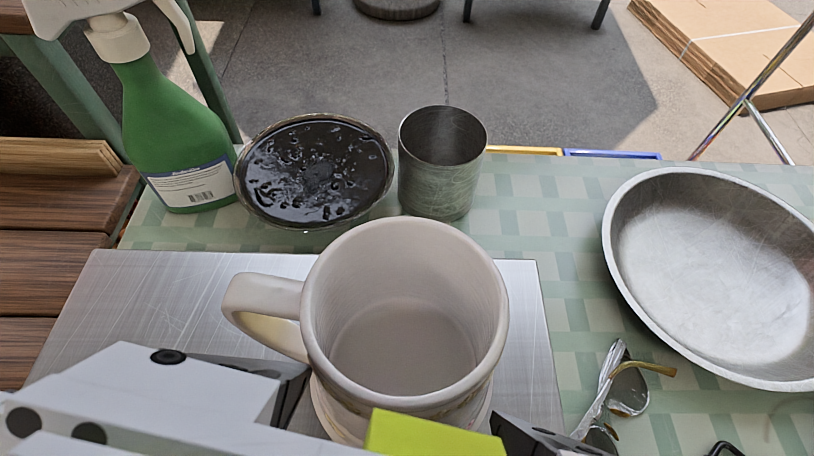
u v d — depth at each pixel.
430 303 0.255
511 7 2.178
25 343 0.414
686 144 1.663
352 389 0.142
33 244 0.476
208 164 0.371
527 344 0.258
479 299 0.197
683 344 0.360
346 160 0.411
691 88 1.874
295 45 1.887
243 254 0.282
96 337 0.245
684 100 1.822
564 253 0.413
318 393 0.210
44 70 0.437
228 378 0.104
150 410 0.084
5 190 0.515
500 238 0.419
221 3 2.052
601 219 0.439
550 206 0.445
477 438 0.088
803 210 0.462
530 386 0.243
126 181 0.536
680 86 1.877
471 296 0.206
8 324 0.423
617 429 0.324
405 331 0.250
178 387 0.095
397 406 0.140
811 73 1.812
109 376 0.092
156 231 0.401
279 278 0.176
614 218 0.403
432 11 2.088
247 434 0.085
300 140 0.423
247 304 0.167
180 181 0.373
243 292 0.170
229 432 0.084
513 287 0.279
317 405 0.225
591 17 2.169
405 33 1.987
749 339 0.370
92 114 0.489
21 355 0.407
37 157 0.505
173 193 0.383
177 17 0.285
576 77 1.868
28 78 0.872
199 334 0.250
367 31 1.980
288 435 0.088
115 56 0.282
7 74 0.847
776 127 1.755
